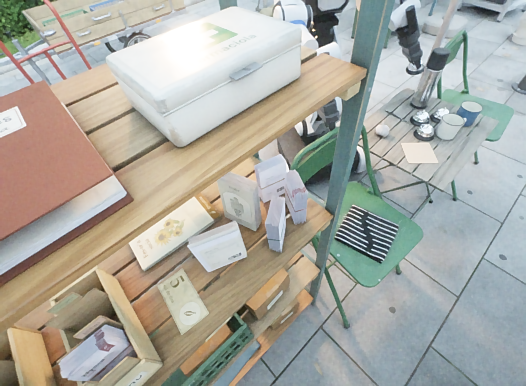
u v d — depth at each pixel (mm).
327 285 1355
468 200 1605
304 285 875
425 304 1260
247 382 1123
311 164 952
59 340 493
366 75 345
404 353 1144
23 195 192
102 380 355
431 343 1160
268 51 270
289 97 307
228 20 313
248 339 763
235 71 256
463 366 1098
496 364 1093
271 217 498
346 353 1163
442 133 1095
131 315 484
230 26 300
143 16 2606
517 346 1126
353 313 1262
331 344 1187
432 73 1109
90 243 204
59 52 2313
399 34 1100
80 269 194
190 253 588
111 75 380
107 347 383
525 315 1197
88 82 373
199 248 456
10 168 213
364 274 926
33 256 198
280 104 300
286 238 592
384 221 1038
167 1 2680
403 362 1124
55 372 460
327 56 364
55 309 402
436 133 1123
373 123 1212
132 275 564
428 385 1069
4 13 3511
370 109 2248
